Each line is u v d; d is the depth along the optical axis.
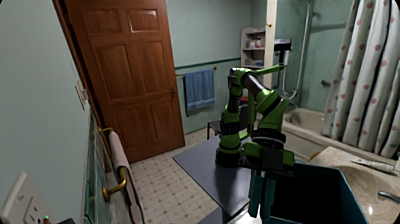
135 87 2.040
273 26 1.923
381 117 1.442
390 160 1.436
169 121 2.381
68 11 1.570
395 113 1.380
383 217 0.663
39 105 0.283
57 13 0.826
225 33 2.847
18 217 0.144
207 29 2.649
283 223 0.341
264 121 0.343
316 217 0.516
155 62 2.054
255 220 0.617
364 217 0.327
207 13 2.573
